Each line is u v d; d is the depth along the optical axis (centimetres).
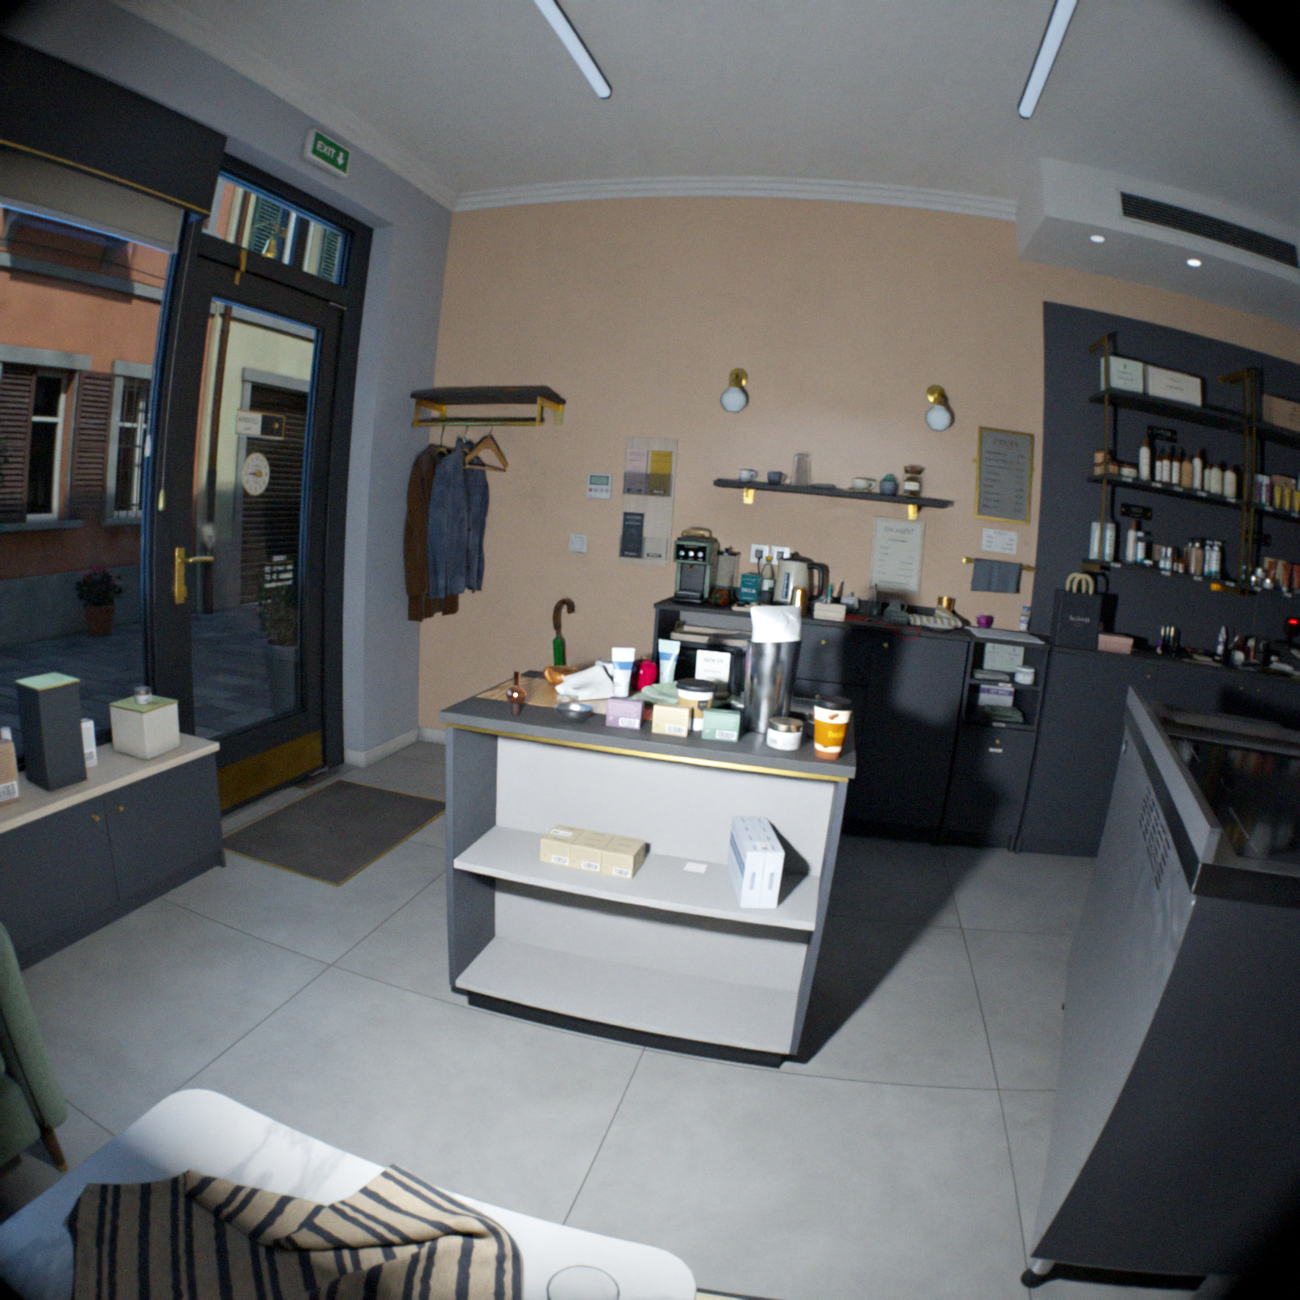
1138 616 315.6
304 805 314.5
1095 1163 86.0
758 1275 107.3
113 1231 59.8
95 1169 68.9
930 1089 160.1
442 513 346.9
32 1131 91.6
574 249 363.2
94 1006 156.3
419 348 372.7
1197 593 304.8
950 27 174.4
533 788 201.0
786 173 318.9
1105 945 137.6
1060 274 302.7
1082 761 290.8
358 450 348.8
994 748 302.3
